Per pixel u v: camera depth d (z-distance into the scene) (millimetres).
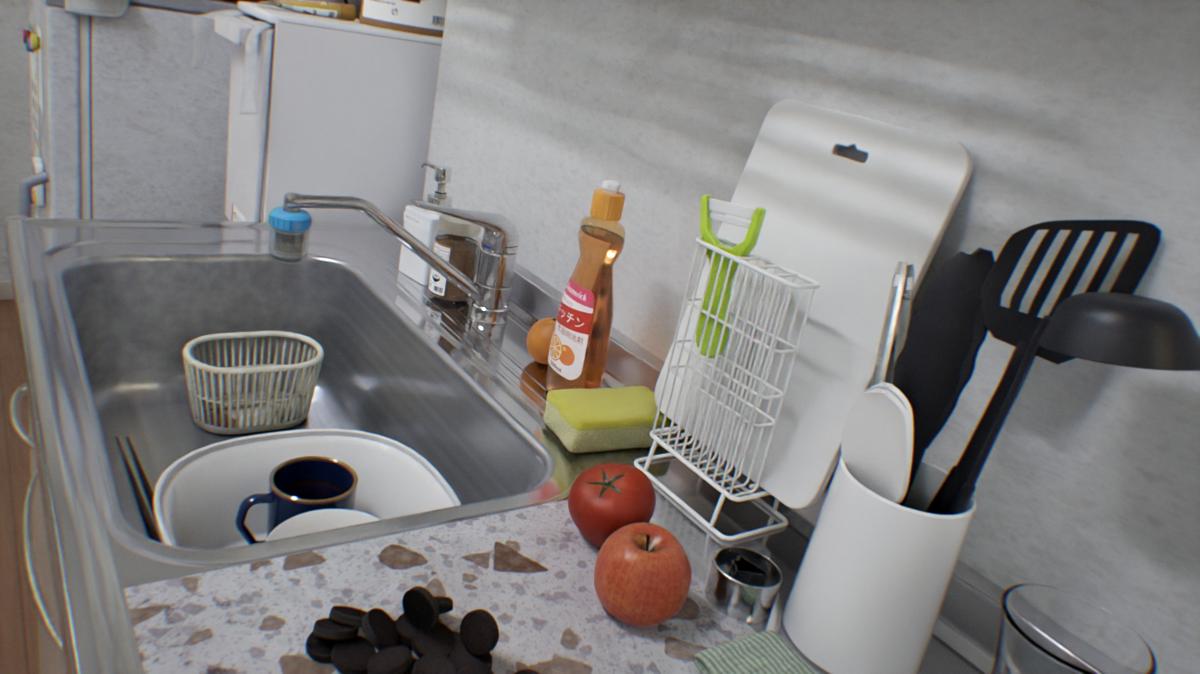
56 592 532
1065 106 555
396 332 1021
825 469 650
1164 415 516
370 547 588
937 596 535
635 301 929
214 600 513
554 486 714
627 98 924
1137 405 528
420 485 859
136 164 1493
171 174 1530
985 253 548
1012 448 594
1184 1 497
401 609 536
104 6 1373
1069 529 565
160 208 1542
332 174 1306
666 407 734
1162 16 507
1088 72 542
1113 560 543
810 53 721
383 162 1344
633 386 847
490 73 1162
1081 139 548
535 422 816
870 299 643
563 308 844
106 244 1047
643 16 896
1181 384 508
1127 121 525
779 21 747
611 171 953
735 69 792
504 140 1140
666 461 785
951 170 609
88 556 524
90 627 471
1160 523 520
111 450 962
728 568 628
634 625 563
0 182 2560
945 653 596
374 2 1315
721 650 541
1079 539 560
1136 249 514
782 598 622
